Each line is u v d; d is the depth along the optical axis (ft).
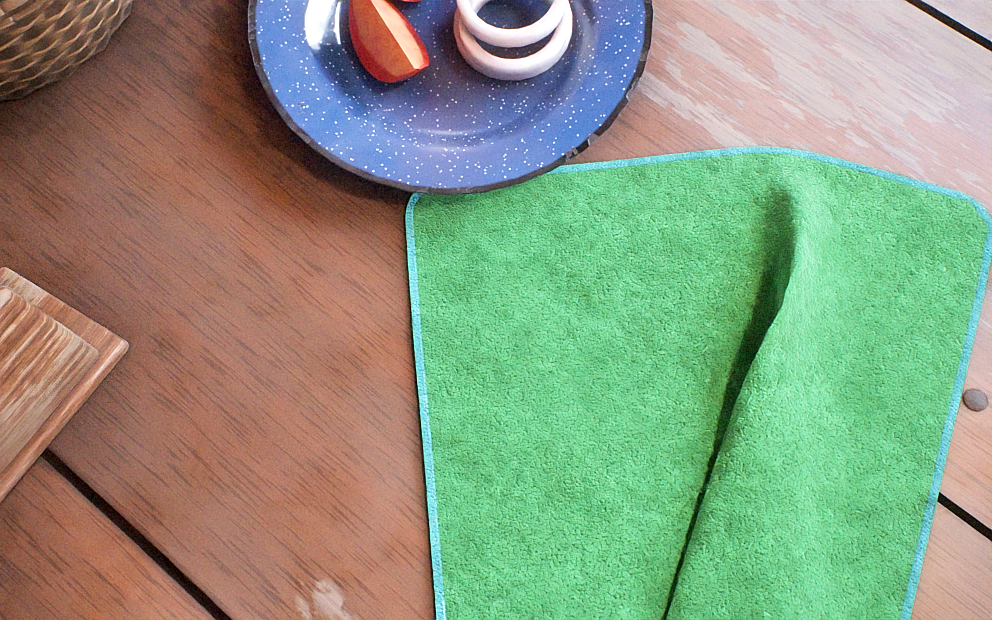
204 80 1.652
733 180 1.583
